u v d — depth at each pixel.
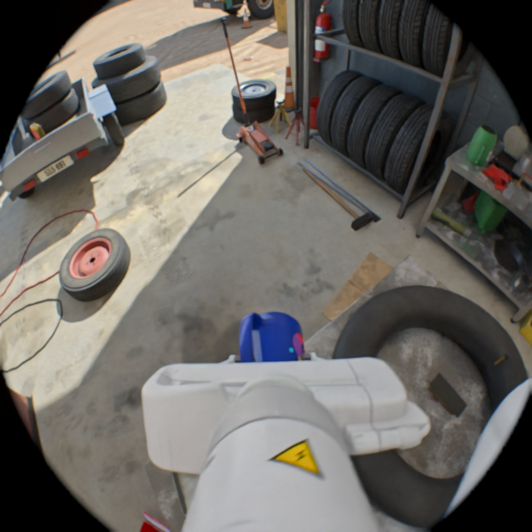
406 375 0.574
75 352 1.551
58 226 2.296
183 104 3.583
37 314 1.738
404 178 1.752
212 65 4.564
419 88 1.873
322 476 0.075
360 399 0.155
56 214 2.410
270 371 0.202
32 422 1.254
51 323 1.686
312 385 0.181
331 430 0.111
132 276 1.868
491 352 0.506
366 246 1.850
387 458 0.416
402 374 0.577
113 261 1.761
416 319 0.578
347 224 1.986
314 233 1.960
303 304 1.630
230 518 0.061
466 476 0.060
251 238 1.983
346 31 1.591
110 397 1.382
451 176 1.992
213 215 2.165
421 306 0.575
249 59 4.497
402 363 0.591
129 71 3.072
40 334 1.639
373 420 0.151
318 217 2.053
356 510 0.068
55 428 1.277
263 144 2.736
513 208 1.151
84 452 1.210
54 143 2.023
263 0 6.540
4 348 1.579
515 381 0.450
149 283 1.819
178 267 1.880
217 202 2.256
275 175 2.408
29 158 1.938
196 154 2.739
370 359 0.216
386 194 2.147
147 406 0.154
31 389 1.409
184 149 2.826
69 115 2.640
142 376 1.445
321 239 1.921
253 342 0.290
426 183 2.054
